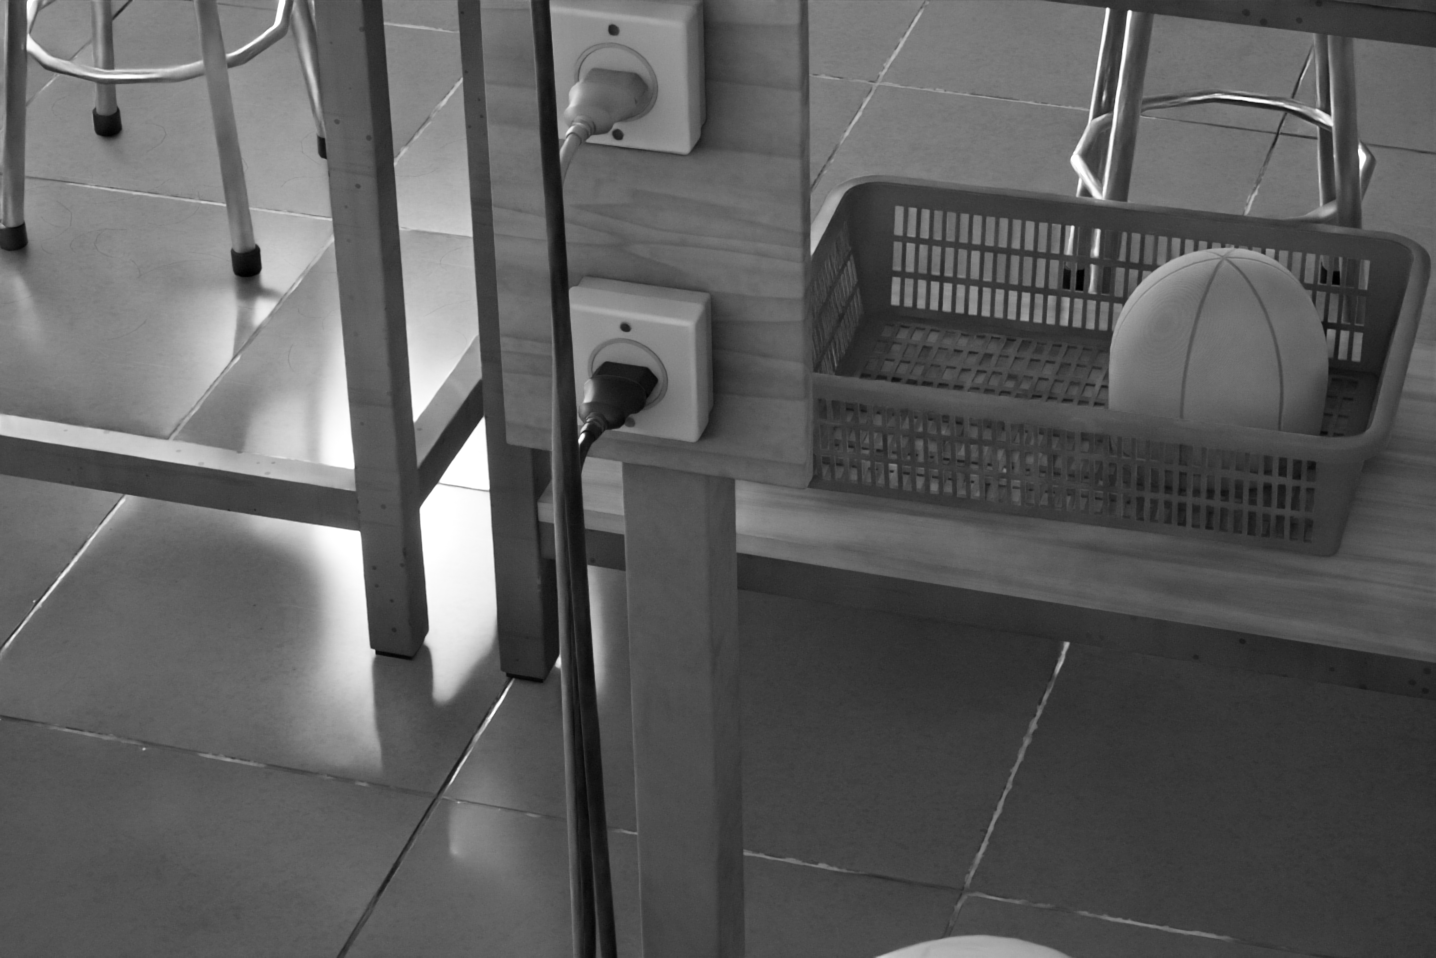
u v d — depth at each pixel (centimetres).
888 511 300.5
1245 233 313.7
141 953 285.1
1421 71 400.6
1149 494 294.2
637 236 198.7
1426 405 311.7
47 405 351.1
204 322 363.1
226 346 359.2
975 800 298.3
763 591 300.7
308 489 309.7
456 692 312.0
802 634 317.7
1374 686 287.6
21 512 336.2
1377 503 299.7
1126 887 288.8
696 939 225.8
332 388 352.4
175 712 310.6
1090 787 299.3
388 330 298.2
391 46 411.3
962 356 319.3
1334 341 320.5
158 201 383.5
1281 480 289.6
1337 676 288.2
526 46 194.6
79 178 388.0
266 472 310.9
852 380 294.2
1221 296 295.1
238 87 404.1
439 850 294.7
